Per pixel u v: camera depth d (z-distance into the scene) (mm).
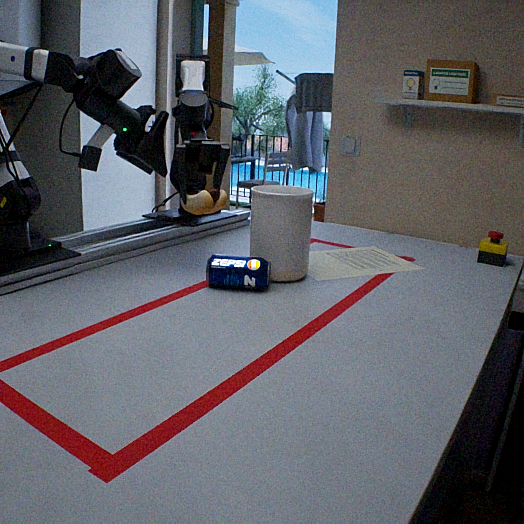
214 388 611
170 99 2530
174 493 428
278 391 612
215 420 545
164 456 479
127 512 400
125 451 481
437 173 1880
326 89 4147
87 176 2245
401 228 2009
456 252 1321
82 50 2065
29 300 853
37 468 441
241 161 5864
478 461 1666
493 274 1136
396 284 1036
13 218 924
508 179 1741
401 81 1871
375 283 1036
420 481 454
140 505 410
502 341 1322
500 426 1928
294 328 800
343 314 866
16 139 2447
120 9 2188
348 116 2021
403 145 1927
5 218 899
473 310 904
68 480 430
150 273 1035
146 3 2314
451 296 976
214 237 1357
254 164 6117
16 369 618
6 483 415
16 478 423
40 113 2291
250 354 706
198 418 547
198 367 661
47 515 384
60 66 792
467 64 1600
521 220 1748
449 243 1855
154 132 867
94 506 402
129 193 2498
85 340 717
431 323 839
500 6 1607
